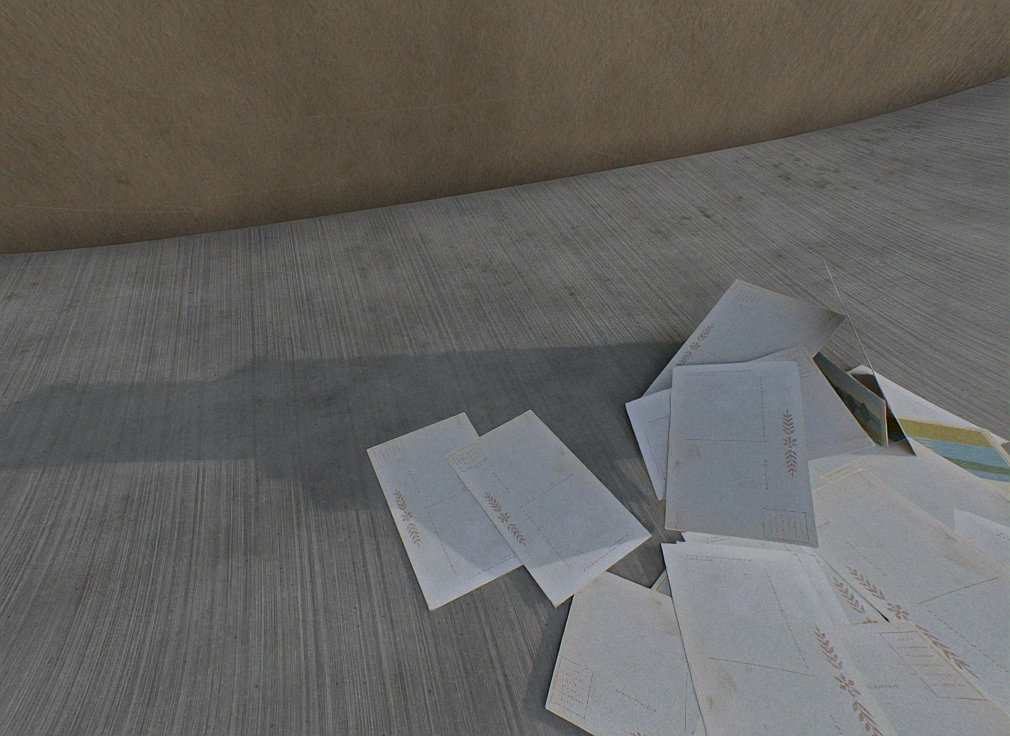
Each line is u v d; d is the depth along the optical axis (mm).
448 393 485
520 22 628
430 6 590
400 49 608
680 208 717
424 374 502
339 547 382
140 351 527
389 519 397
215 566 374
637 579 365
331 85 611
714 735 307
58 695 333
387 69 617
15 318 562
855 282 597
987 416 468
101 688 332
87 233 643
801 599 356
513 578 365
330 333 545
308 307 575
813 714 317
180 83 571
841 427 378
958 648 347
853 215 694
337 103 625
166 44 550
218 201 658
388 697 318
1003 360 512
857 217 690
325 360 517
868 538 387
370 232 682
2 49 536
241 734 311
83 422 466
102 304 579
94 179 609
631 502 406
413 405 475
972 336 534
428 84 641
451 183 734
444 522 393
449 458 432
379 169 691
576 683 320
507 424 457
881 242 649
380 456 435
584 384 492
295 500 409
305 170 664
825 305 570
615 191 754
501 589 360
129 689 329
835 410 385
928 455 437
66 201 617
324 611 352
